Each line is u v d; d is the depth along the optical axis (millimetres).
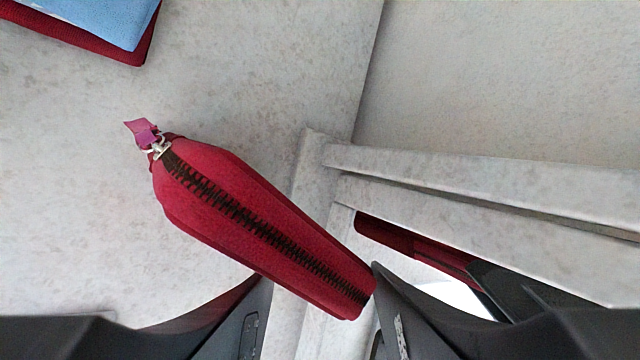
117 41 174
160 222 227
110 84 196
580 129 173
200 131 234
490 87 224
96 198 201
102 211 204
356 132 356
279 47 263
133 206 215
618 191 108
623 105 159
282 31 262
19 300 185
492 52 228
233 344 84
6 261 179
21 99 172
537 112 194
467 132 233
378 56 349
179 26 214
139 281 225
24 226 181
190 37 219
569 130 177
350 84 318
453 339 61
